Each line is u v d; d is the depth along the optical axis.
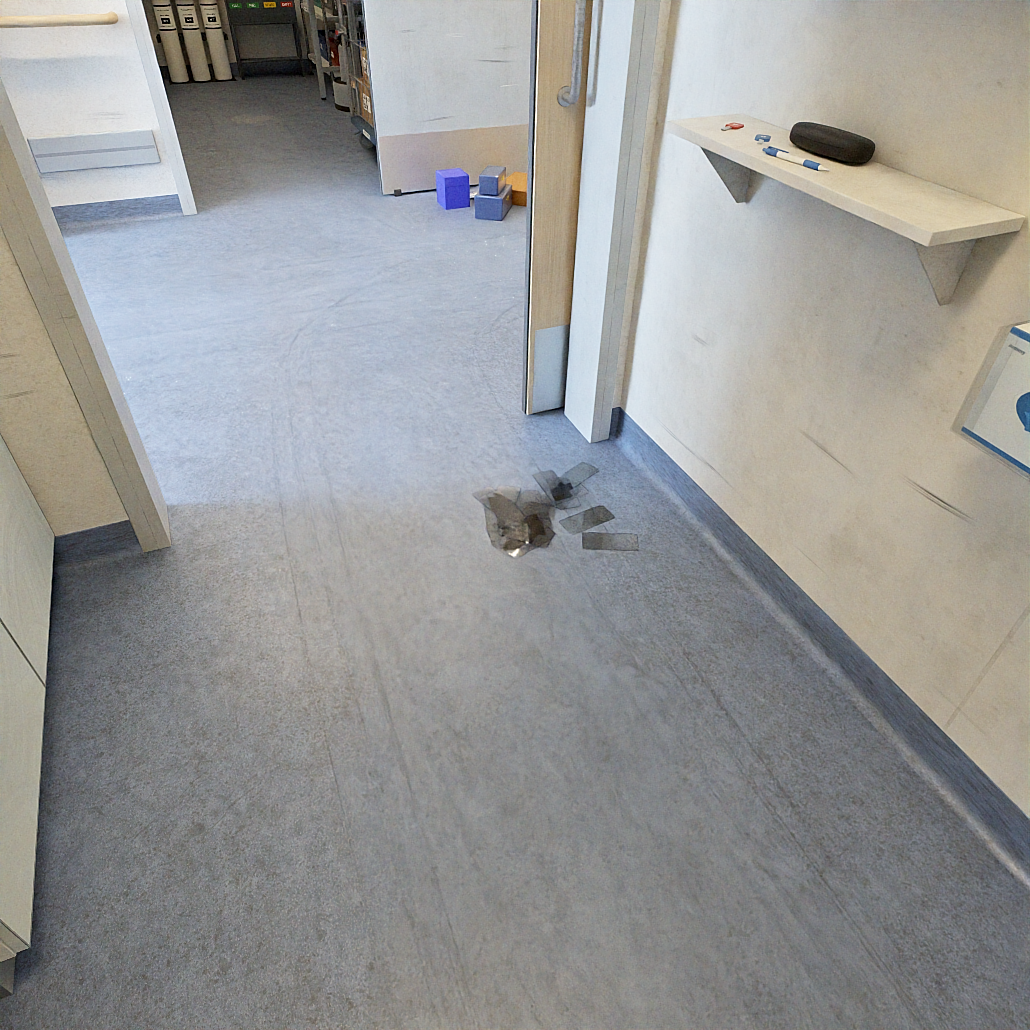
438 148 3.909
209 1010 1.089
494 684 1.546
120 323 2.768
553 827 1.312
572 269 2.060
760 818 1.333
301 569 1.794
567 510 1.984
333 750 1.421
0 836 1.052
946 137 1.075
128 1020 1.078
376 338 2.716
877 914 1.211
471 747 1.431
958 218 0.987
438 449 2.188
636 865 1.264
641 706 1.511
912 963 1.156
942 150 1.086
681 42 1.548
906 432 1.271
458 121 3.867
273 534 1.888
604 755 1.424
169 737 1.435
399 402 2.383
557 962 1.147
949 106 1.060
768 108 1.374
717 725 1.480
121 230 3.501
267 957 1.145
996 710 1.245
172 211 3.650
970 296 1.103
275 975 1.126
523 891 1.228
